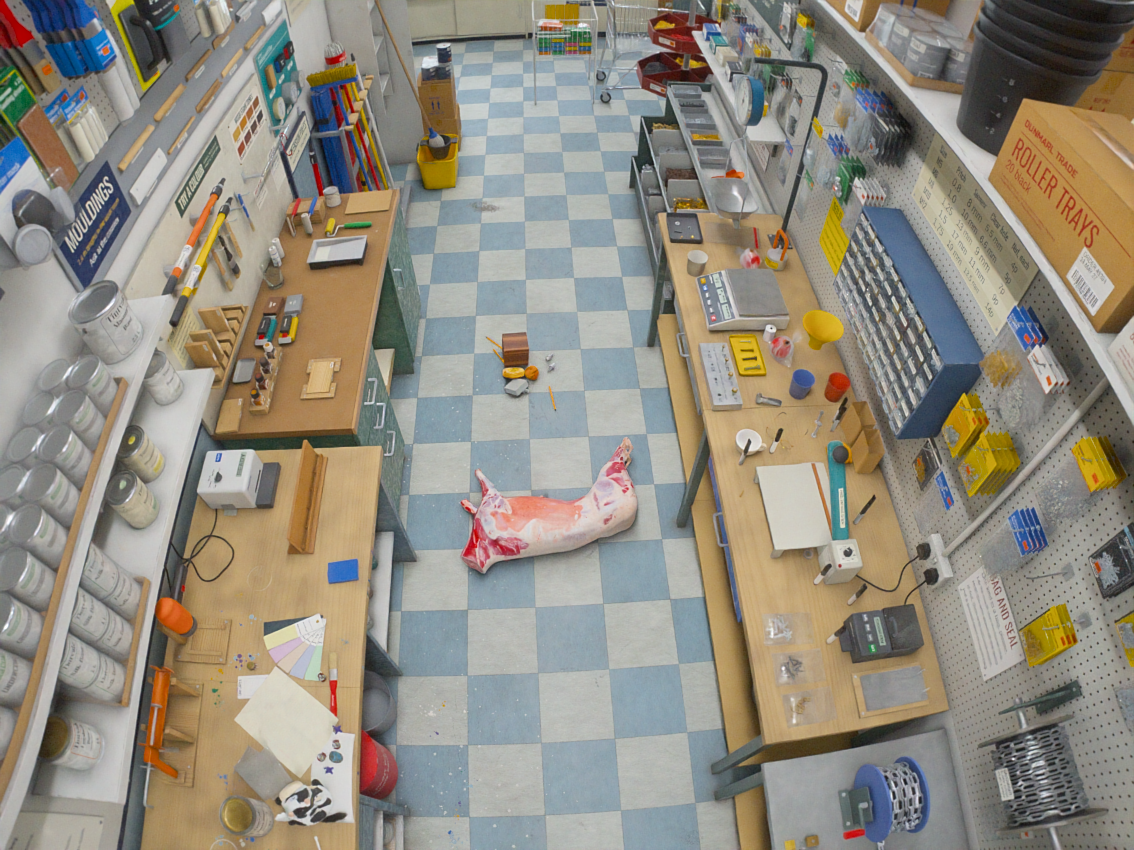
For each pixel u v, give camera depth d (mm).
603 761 2503
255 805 1485
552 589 2935
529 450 3358
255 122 2587
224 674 1791
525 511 2957
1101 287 896
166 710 1706
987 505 1624
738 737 2355
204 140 2169
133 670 1337
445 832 2318
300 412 2360
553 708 2628
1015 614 1477
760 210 3264
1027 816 1068
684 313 2671
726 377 2437
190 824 1517
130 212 1702
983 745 1213
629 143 5043
